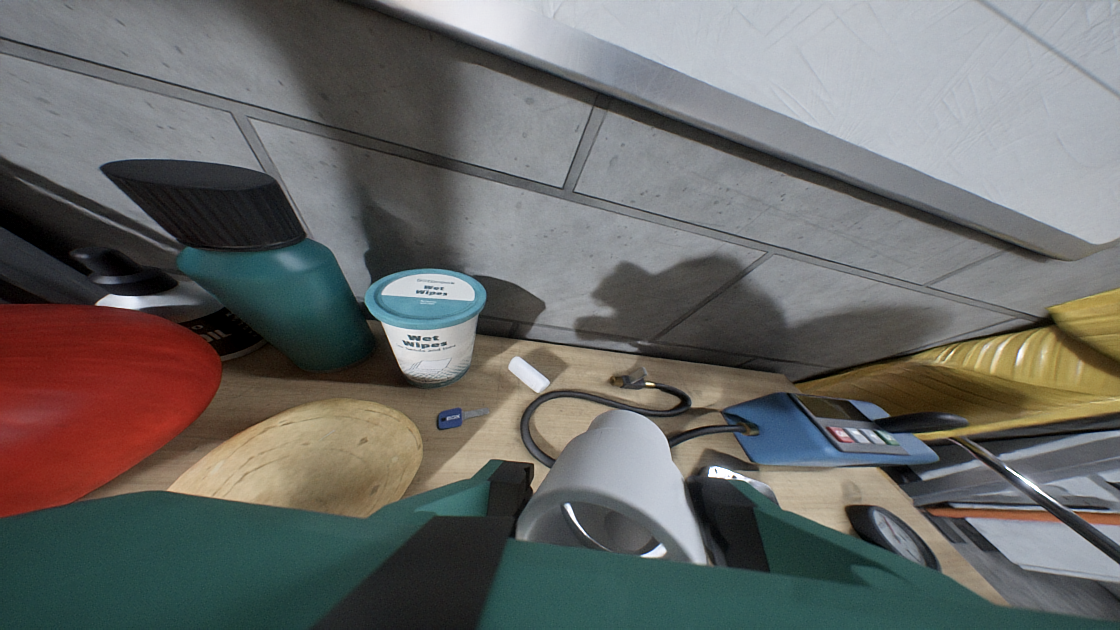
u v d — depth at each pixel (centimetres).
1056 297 29.0
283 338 18.5
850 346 38.9
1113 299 28.4
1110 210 18.7
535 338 37.2
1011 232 20.3
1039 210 18.7
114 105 14.7
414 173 17.8
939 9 10.9
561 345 36.7
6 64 13.3
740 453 29.1
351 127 15.6
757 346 39.0
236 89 14.1
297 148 16.5
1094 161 15.9
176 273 26.2
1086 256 22.4
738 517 5.2
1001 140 15.0
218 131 15.8
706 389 36.8
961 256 24.0
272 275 14.4
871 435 23.7
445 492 5.6
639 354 41.4
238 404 20.5
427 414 23.7
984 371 35.1
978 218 19.3
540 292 28.5
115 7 11.7
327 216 20.6
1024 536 94.6
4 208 20.1
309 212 20.4
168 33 12.4
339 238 22.5
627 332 35.7
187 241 12.2
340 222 21.1
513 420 25.4
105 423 10.5
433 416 23.7
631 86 13.0
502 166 17.4
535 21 11.2
